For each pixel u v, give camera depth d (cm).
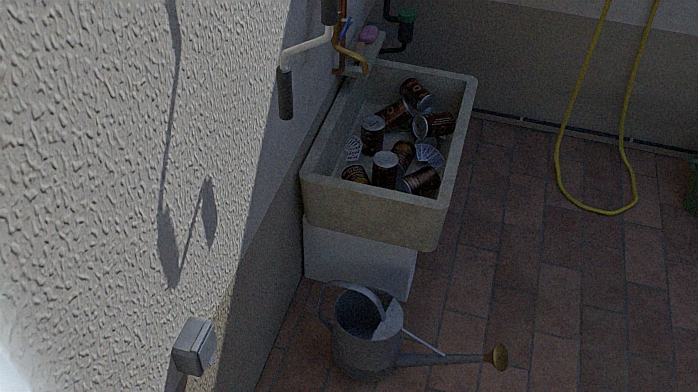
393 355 179.4
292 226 185.8
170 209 104.4
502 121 272.8
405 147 196.0
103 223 85.2
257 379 184.2
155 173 96.6
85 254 82.5
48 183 71.9
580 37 236.9
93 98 76.8
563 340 197.5
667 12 221.3
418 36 255.7
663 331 200.7
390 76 214.9
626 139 258.0
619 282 214.2
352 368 181.9
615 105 252.4
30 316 73.7
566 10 231.2
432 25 250.5
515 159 256.7
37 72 66.1
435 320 201.4
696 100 241.1
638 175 252.2
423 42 256.9
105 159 82.3
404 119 206.1
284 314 199.9
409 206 168.9
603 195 243.6
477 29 246.4
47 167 71.1
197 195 113.9
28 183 68.5
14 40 61.8
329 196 175.1
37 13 64.1
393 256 191.2
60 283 78.3
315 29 164.7
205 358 120.7
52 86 68.9
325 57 180.8
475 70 259.2
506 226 230.7
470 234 227.4
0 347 69.8
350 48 204.1
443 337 197.1
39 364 77.5
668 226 233.1
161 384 116.1
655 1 216.5
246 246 147.8
